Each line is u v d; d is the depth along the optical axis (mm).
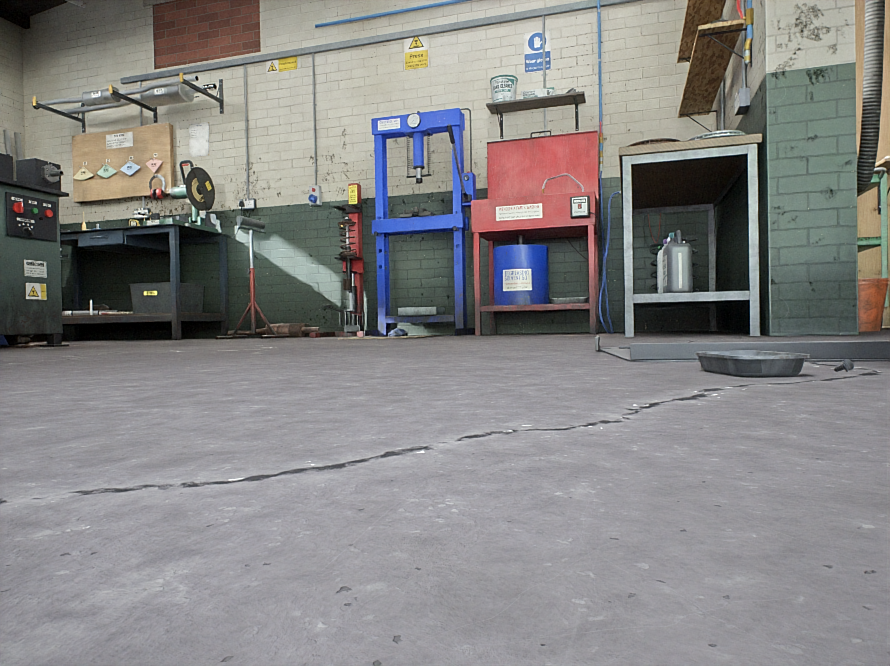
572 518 238
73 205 5987
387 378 896
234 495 281
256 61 5346
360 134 5113
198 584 183
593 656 139
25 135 6143
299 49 5219
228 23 5449
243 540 221
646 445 375
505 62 4756
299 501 269
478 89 4821
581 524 231
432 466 331
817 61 2619
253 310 4972
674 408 530
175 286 4854
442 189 4920
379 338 3878
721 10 3554
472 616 160
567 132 4633
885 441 372
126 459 365
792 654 139
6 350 2869
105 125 5859
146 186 5656
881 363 990
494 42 4778
